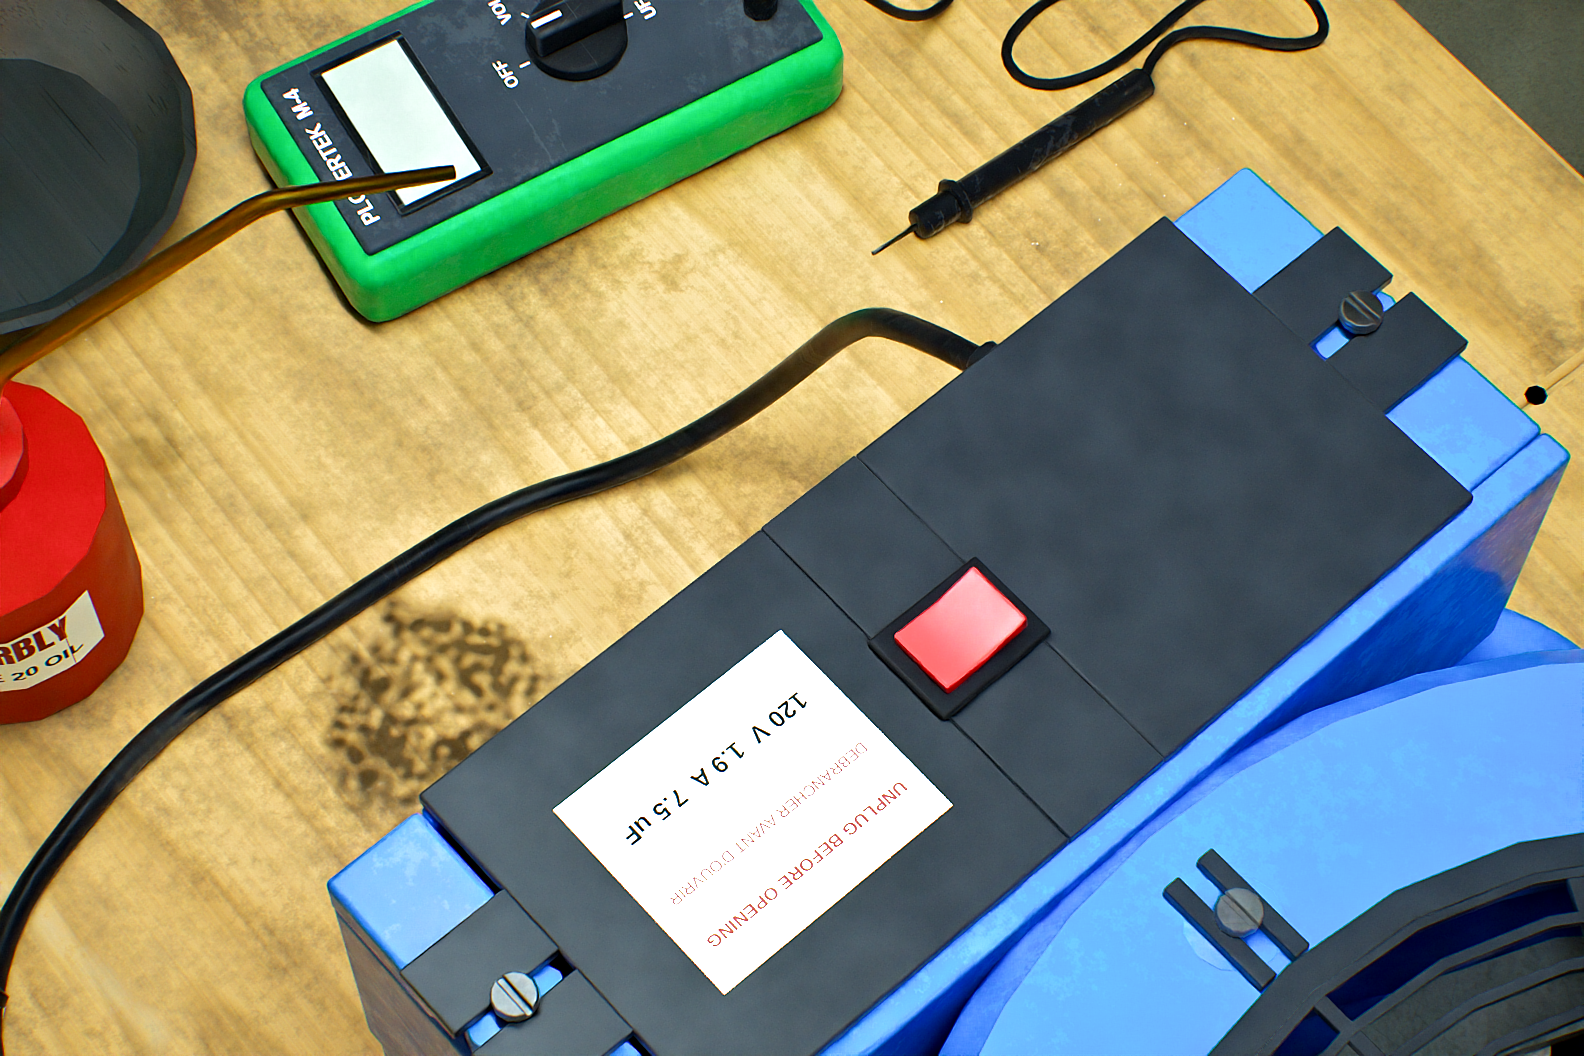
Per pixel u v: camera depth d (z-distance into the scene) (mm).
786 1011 781
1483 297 1098
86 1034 979
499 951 787
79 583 977
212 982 987
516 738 811
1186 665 822
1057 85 1129
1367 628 833
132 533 1052
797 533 837
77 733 1022
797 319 1090
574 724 813
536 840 799
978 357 901
